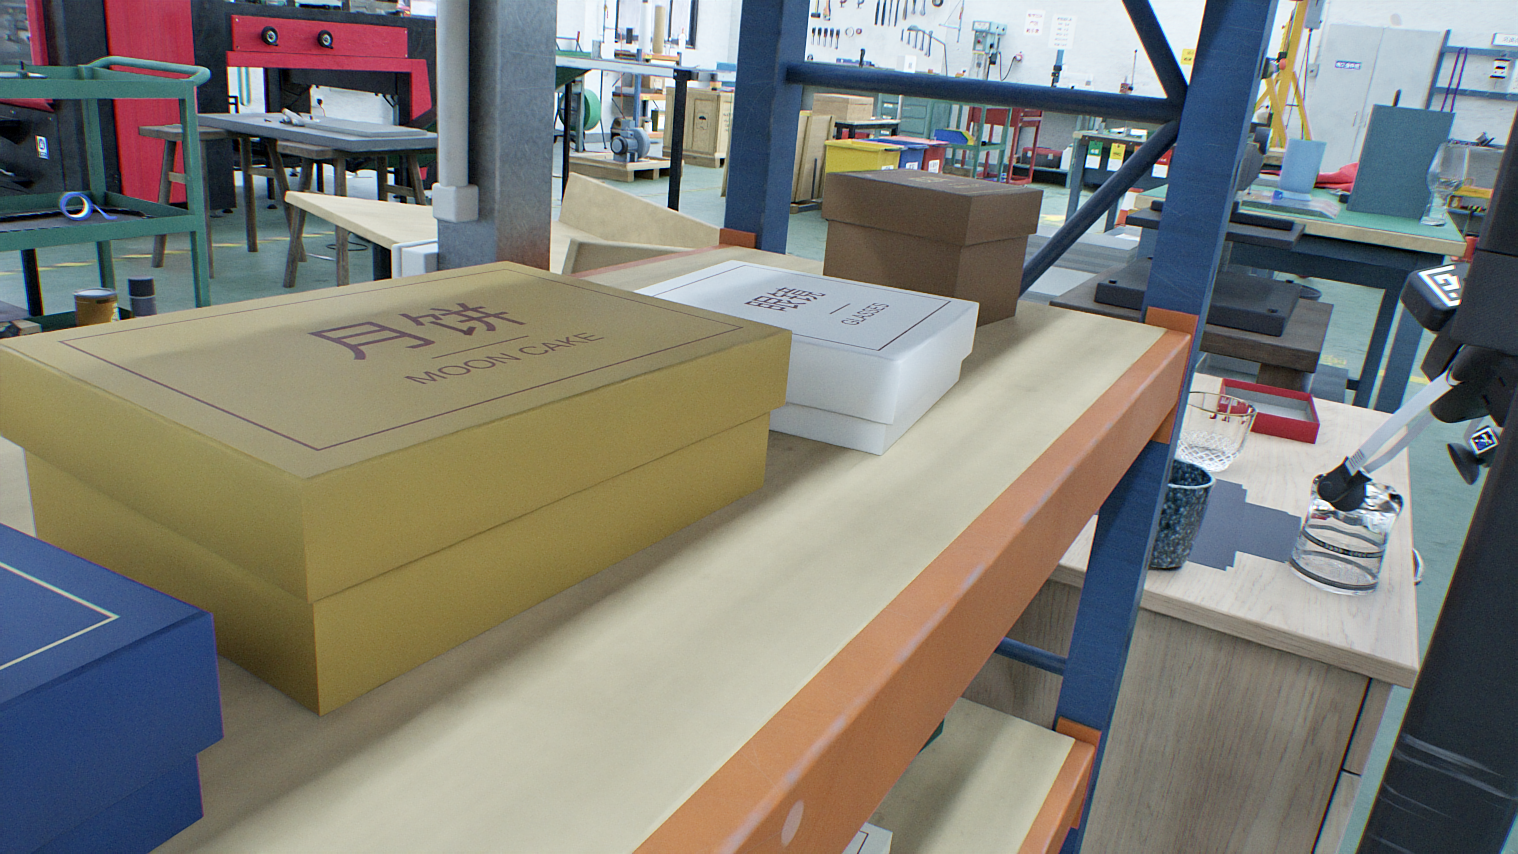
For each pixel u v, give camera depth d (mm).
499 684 277
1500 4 9368
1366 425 1576
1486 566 322
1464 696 333
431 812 230
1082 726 876
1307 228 2392
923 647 326
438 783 239
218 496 251
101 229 2652
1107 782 1080
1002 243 705
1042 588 1064
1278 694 972
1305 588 1026
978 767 832
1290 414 1588
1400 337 2395
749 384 381
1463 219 9912
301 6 6168
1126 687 1045
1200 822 1040
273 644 261
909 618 332
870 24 12306
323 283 4415
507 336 354
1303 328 2015
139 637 195
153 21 4968
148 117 5060
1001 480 448
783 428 479
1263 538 1134
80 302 2978
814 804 271
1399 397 2425
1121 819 1082
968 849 743
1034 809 789
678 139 4853
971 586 361
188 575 276
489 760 248
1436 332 811
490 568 295
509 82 725
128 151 5017
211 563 268
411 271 787
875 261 700
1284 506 1230
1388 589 1040
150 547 284
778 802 248
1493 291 293
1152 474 800
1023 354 654
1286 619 961
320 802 229
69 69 2949
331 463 242
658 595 329
